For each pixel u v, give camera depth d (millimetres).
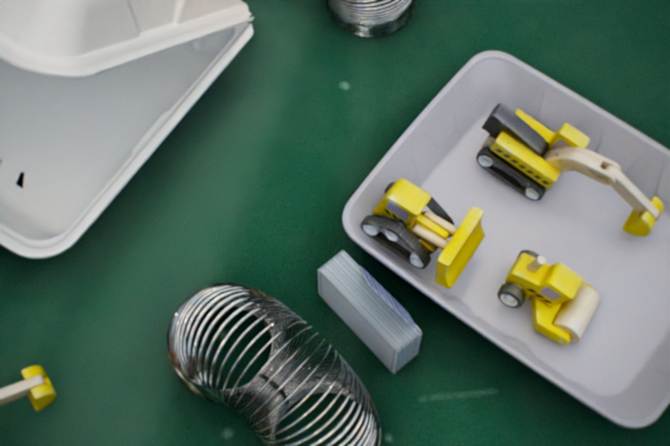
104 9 653
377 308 707
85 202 786
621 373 731
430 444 715
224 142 810
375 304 708
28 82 829
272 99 826
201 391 709
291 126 816
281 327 705
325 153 806
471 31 852
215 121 818
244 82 833
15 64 623
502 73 798
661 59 841
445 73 836
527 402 727
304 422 721
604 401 708
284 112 821
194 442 715
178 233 779
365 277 680
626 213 781
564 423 721
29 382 687
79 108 819
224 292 683
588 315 729
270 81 833
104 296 759
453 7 862
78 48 640
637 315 749
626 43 847
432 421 721
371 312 706
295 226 781
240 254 772
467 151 803
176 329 688
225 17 769
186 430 719
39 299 758
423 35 851
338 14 842
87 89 826
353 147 809
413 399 728
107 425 720
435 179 793
